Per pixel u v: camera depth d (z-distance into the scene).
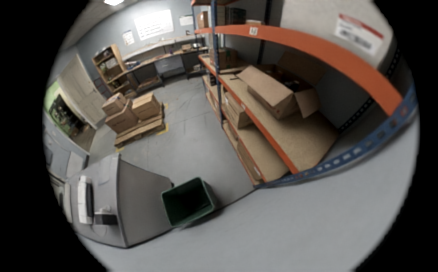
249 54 1.124
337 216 0.083
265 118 0.548
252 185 1.147
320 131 0.496
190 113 1.937
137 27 1.356
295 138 0.465
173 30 1.970
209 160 1.351
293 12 0.163
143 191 0.549
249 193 1.058
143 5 0.973
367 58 0.070
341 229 0.053
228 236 0.246
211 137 1.593
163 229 0.493
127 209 0.322
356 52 0.087
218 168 1.284
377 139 0.084
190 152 1.415
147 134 1.557
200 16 0.825
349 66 0.109
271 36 0.252
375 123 0.165
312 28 0.150
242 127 1.037
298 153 0.412
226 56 0.894
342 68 0.125
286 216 0.208
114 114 1.186
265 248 0.121
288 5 0.159
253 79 0.505
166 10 1.426
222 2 0.880
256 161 0.810
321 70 0.405
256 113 0.571
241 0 0.716
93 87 1.024
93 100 1.161
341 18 0.070
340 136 0.508
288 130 0.497
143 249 0.176
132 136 1.375
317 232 0.086
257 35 0.299
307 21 0.149
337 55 0.122
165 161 1.300
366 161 0.118
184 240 0.299
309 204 0.189
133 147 1.390
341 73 0.379
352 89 0.349
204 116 1.888
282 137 0.468
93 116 1.324
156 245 0.243
